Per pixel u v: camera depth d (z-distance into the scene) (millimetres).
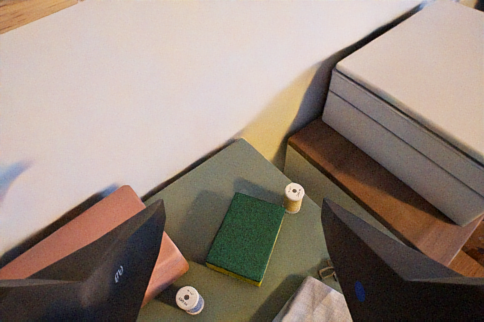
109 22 255
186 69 350
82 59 260
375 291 81
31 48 226
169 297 350
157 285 330
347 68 500
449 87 462
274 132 593
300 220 403
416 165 485
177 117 391
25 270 306
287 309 322
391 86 468
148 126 367
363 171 559
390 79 479
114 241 89
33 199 317
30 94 248
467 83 466
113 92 304
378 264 79
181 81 357
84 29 245
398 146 497
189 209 421
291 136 621
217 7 321
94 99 294
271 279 358
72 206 364
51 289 58
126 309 90
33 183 305
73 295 65
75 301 66
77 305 66
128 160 381
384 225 507
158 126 379
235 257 345
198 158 481
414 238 474
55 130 285
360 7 509
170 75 340
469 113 426
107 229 333
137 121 351
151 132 377
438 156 439
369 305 84
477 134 401
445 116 424
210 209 420
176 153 436
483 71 483
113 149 352
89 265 76
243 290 352
